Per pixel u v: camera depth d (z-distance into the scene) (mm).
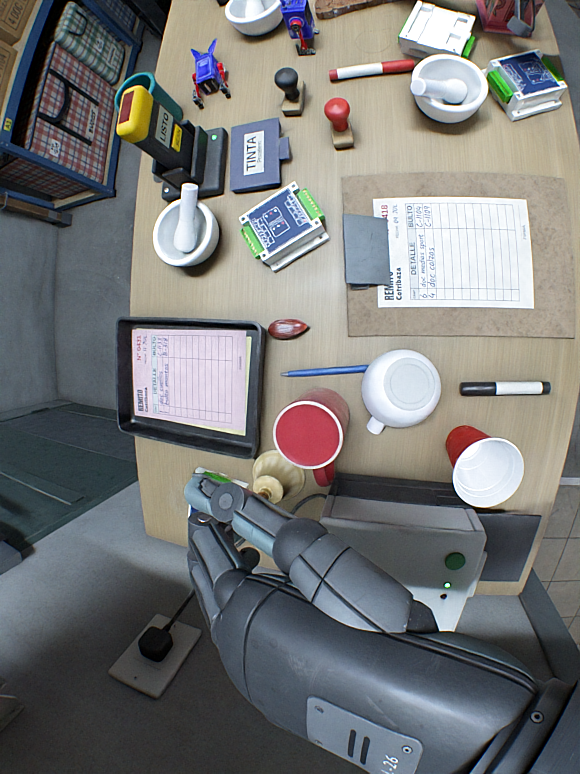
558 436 365
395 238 384
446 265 373
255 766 196
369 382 372
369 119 367
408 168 367
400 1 311
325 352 434
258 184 406
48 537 512
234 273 450
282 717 88
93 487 745
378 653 79
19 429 1103
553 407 363
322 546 116
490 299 364
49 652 281
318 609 97
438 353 396
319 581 103
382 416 370
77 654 292
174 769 183
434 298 383
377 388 359
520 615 367
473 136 335
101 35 983
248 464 489
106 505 664
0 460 807
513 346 368
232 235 442
